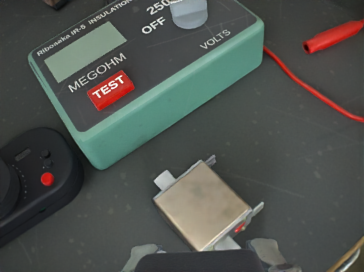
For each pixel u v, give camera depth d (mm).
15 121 347
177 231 250
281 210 267
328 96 311
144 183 295
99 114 269
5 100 363
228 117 316
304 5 372
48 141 292
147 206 285
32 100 357
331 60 331
